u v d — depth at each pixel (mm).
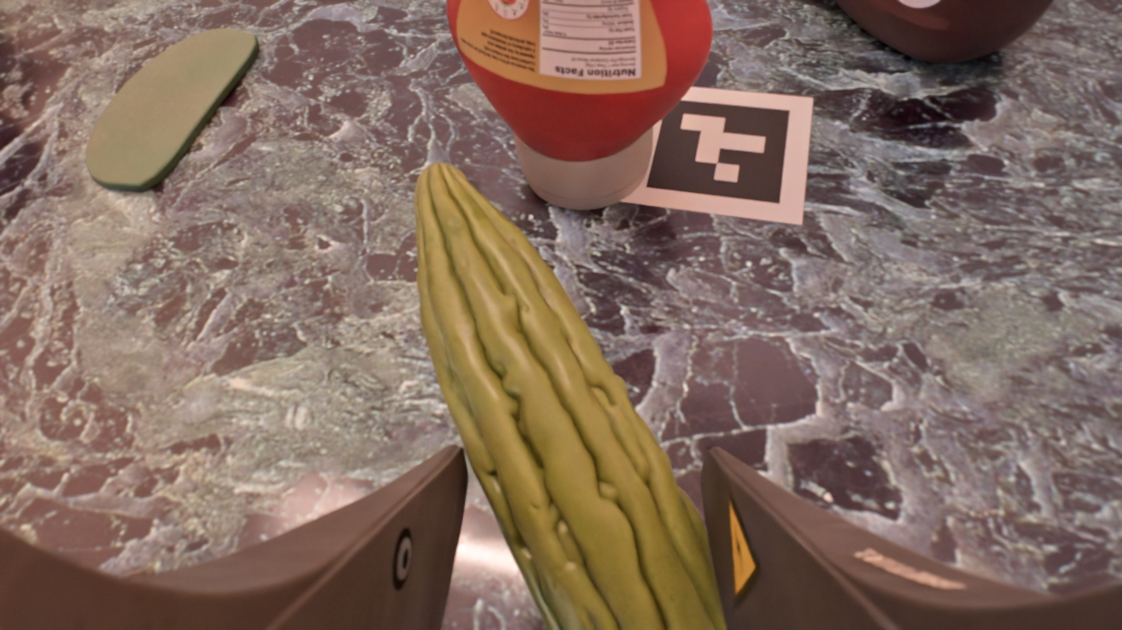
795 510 95
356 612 81
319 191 289
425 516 110
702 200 267
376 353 245
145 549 215
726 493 119
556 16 202
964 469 205
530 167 261
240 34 343
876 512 201
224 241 279
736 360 230
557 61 211
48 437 239
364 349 246
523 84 221
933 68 293
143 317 263
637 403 225
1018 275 237
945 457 207
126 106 322
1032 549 192
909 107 283
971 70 291
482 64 226
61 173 309
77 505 225
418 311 252
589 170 249
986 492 201
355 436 228
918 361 224
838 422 216
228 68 330
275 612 63
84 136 321
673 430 219
